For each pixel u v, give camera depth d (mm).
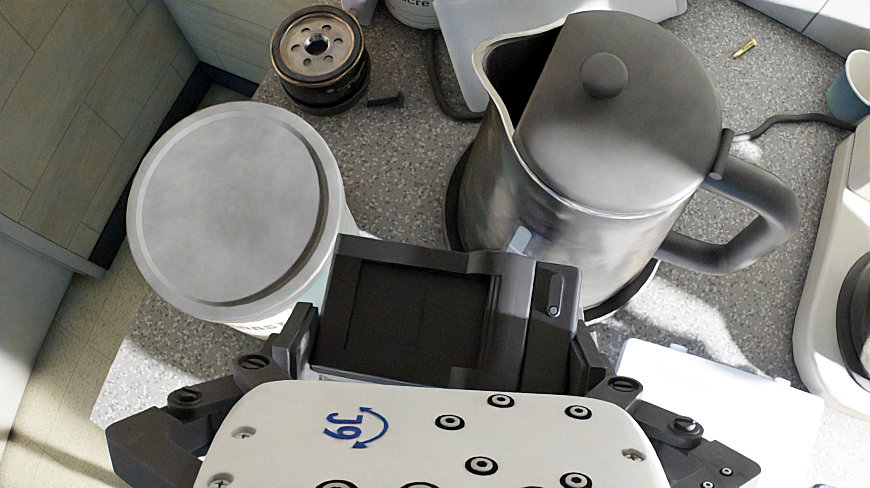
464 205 475
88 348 1404
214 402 168
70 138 1143
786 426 478
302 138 397
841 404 472
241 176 392
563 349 208
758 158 563
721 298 529
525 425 143
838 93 552
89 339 1410
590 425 146
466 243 499
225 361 513
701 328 522
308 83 516
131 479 145
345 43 527
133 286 1446
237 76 1481
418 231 543
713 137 330
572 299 213
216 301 371
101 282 1447
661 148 324
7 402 1299
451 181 532
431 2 543
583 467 127
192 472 140
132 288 1444
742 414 482
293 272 376
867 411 466
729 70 587
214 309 368
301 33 528
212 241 381
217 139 398
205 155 395
